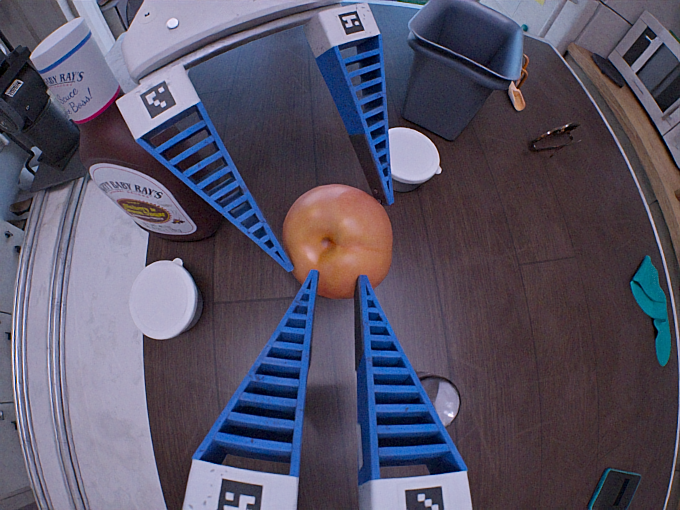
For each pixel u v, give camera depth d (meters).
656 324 0.299
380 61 0.146
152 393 0.235
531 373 0.273
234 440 0.079
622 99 0.484
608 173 0.394
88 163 0.158
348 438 0.242
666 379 0.274
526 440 0.247
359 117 0.155
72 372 0.226
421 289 0.294
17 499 0.348
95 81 0.109
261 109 0.353
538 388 0.267
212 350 0.257
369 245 0.167
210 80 0.369
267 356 0.111
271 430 0.089
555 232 0.334
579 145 0.404
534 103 0.422
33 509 0.487
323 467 0.230
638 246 0.350
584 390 0.268
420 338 0.278
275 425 0.086
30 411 0.193
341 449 0.238
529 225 0.332
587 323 0.297
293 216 0.171
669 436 0.236
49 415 0.200
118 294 0.263
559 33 0.565
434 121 0.340
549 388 0.268
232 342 0.262
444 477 0.075
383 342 0.125
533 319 0.293
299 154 0.333
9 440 0.335
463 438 0.247
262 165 0.325
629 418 0.253
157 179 0.179
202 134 0.335
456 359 0.274
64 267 0.255
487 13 0.292
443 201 0.330
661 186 0.401
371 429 0.089
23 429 0.168
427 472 0.234
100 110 0.124
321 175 0.326
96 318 0.251
